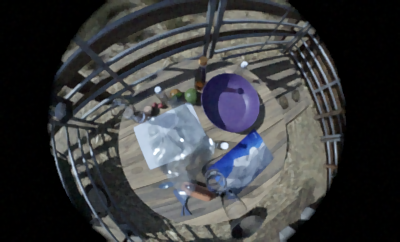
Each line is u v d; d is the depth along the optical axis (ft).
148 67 4.055
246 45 3.213
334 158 3.097
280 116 1.850
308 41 2.851
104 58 4.098
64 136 3.424
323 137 3.723
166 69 1.882
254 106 1.689
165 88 1.831
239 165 1.702
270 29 3.000
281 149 1.763
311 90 4.074
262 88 1.909
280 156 1.743
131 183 1.584
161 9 1.474
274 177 1.684
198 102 1.818
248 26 4.699
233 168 1.692
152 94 1.809
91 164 3.387
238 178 1.670
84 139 3.517
